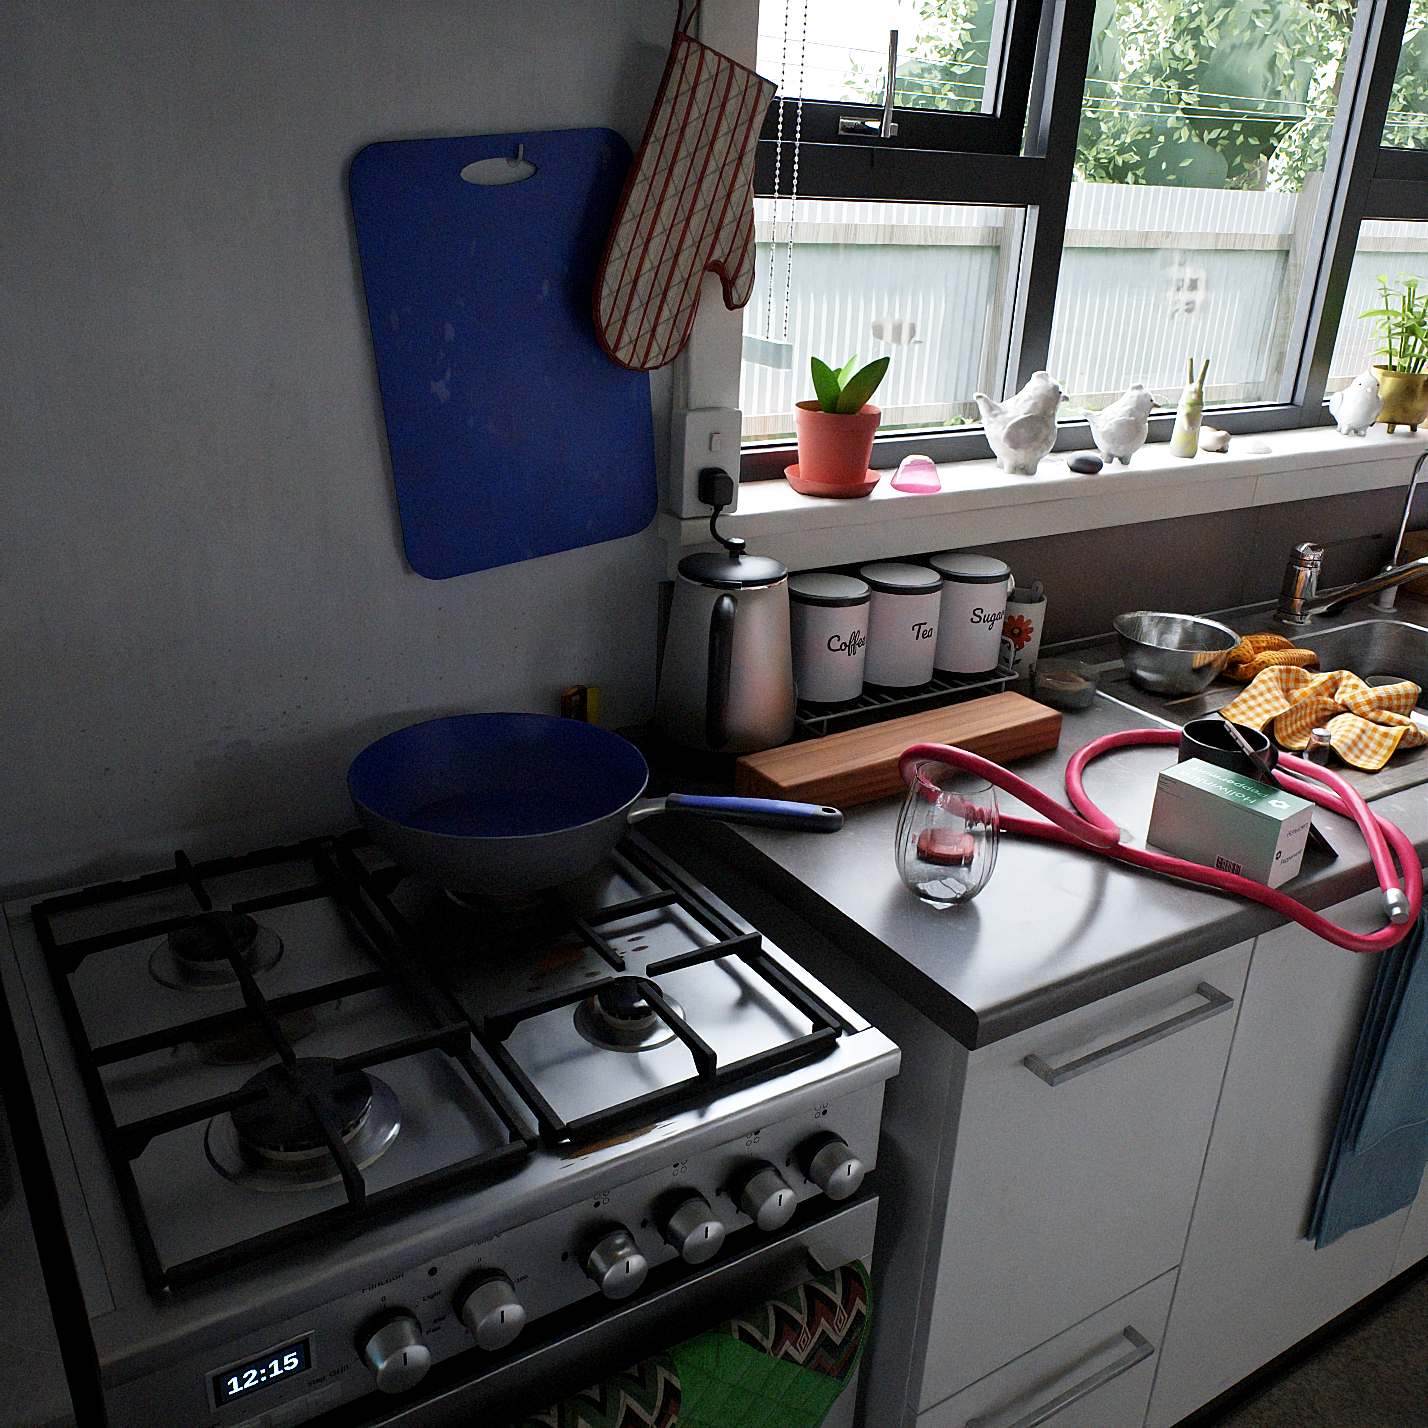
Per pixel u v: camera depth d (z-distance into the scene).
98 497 1.169
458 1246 0.885
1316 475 2.072
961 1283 1.234
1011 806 1.418
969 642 1.660
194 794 1.309
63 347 1.115
